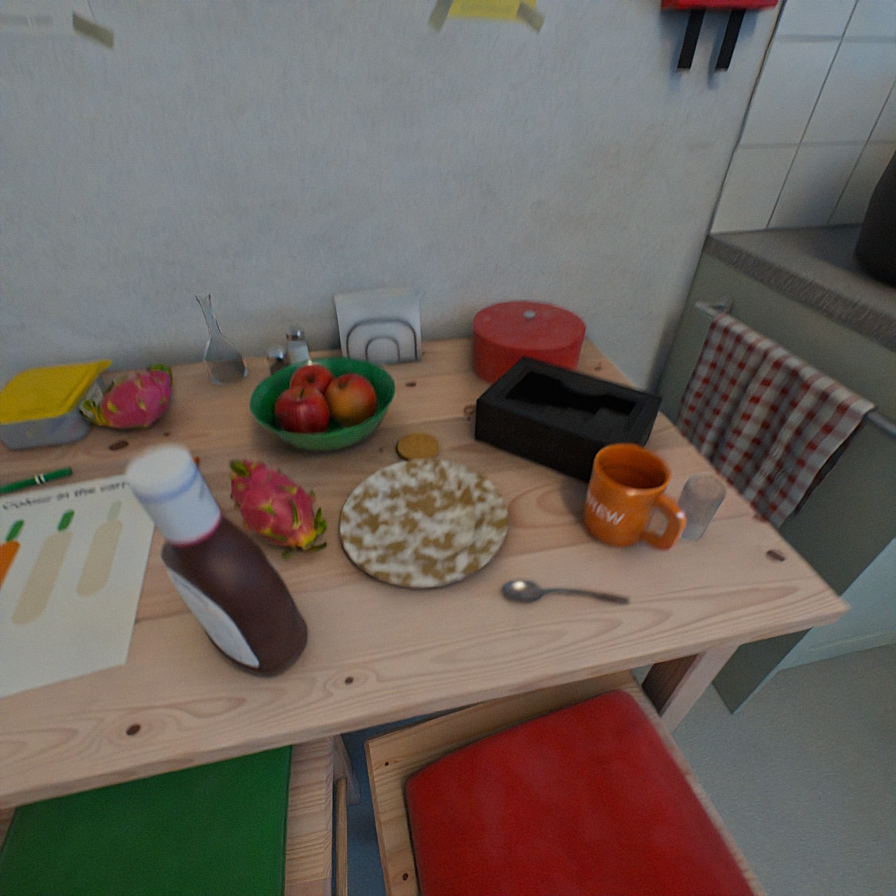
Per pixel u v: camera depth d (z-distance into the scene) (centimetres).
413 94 73.7
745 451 88.7
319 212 81.2
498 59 73.1
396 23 68.1
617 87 78.8
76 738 40.2
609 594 50.5
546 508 60.9
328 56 68.8
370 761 64.3
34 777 38.0
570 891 49.3
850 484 75.7
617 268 99.2
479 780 56.5
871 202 75.8
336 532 57.8
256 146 73.7
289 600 40.2
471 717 68.5
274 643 40.0
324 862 56.1
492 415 67.1
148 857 53.0
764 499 85.5
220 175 75.0
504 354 78.5
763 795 98.6
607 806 54.0
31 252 76.2
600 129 82.1
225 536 35.9
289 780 60.6
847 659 121.0
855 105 87.7
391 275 90.4
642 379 119.6
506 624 48.4
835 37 80.1
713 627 48.1
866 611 94.4
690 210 94.6
